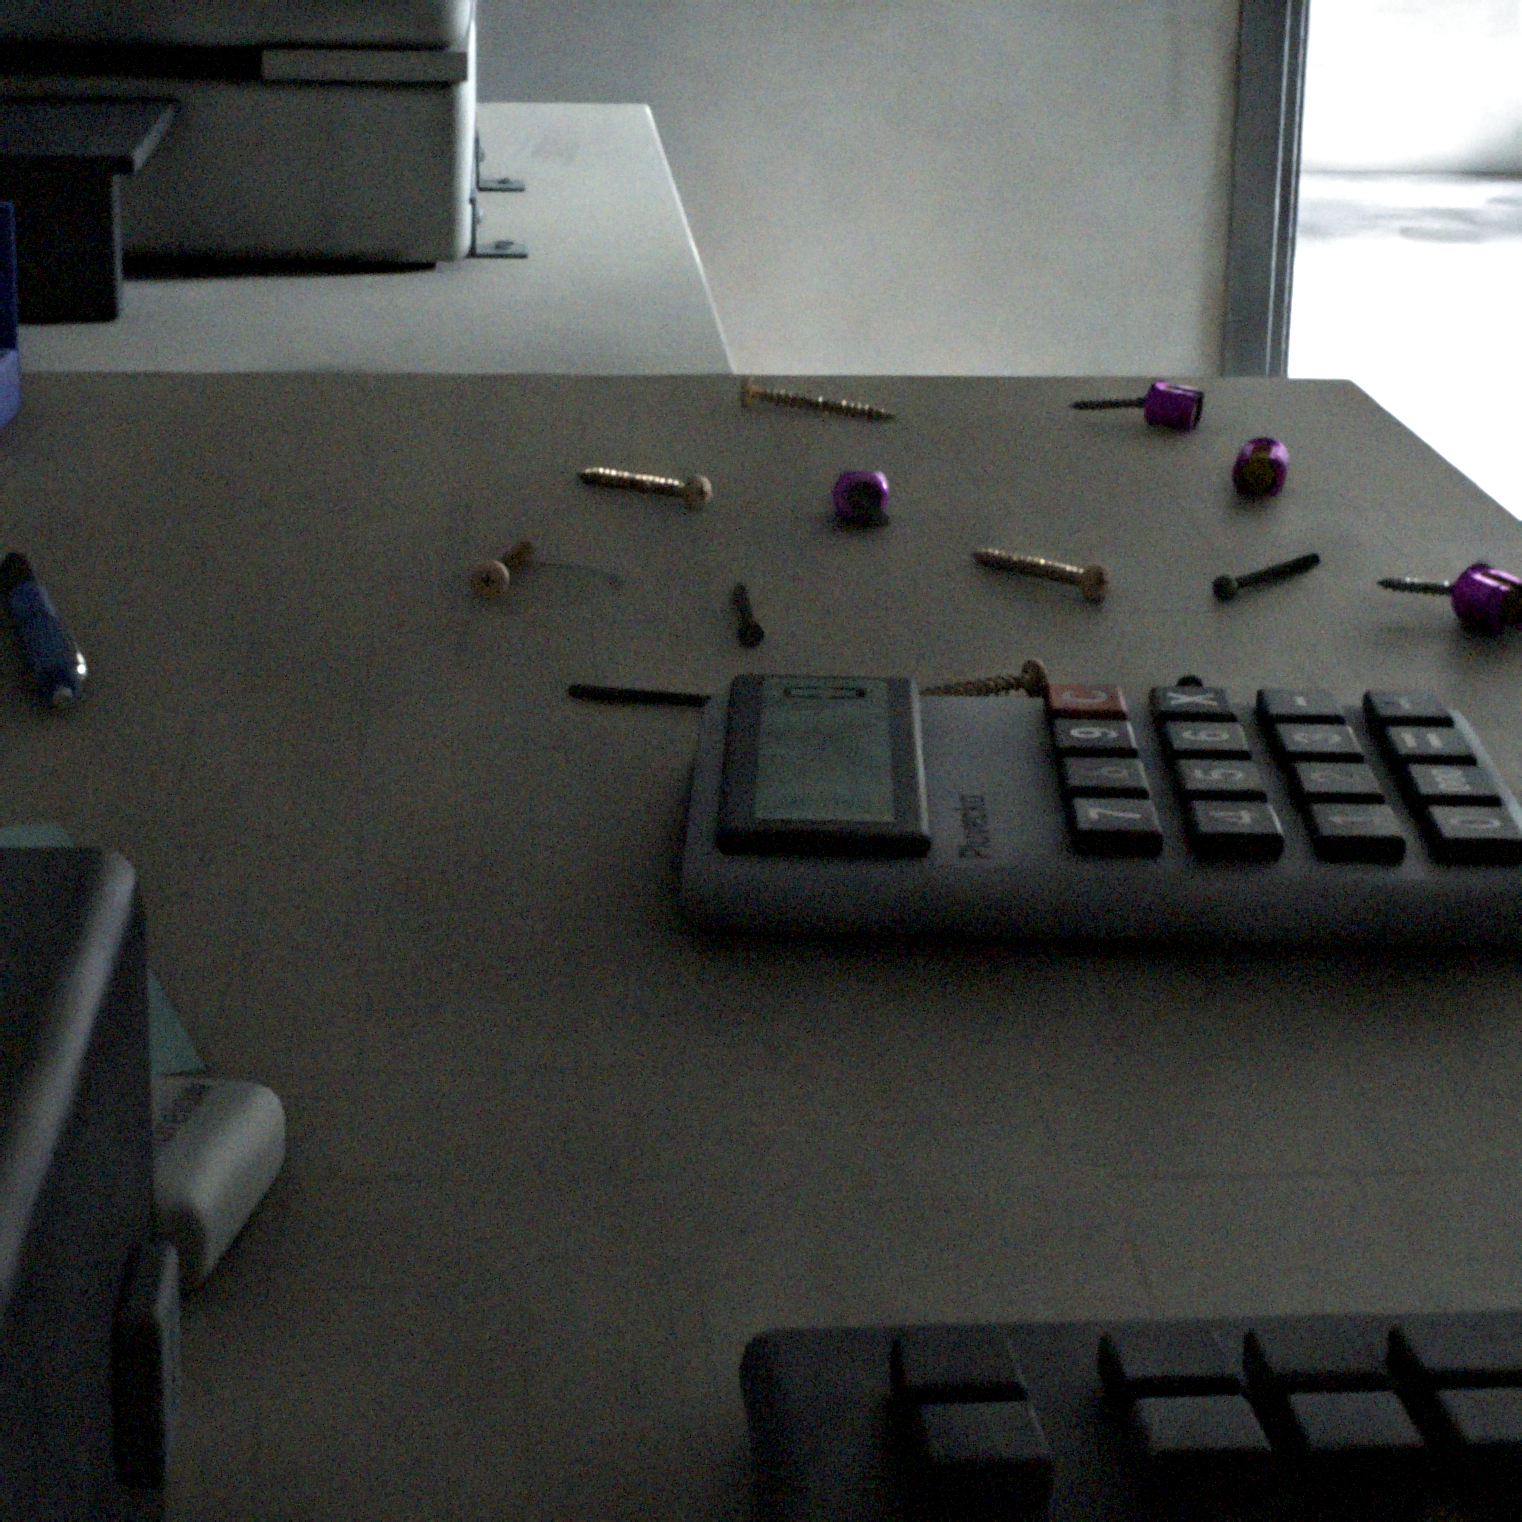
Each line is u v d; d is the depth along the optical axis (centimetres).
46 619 83.5
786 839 65.6
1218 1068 60.3
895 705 73.7
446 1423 47.5
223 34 154.1
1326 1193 55.4
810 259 307.5
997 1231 53.8
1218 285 310.6
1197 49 304.6
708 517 99.3
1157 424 112.2
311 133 155.5
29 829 71.3
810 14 301.5
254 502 100.1
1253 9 303.4
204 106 154.8
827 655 85.5
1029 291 309.6
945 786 70.1
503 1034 61.2
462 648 85.5
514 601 89.9
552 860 70.3
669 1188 55.1
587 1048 60.7
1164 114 306.0
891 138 305.0
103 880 39.3
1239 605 90.9
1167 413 111.8
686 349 141.0
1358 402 117.2
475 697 81.4
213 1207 51.0
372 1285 51.6
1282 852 66.0
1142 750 72.7
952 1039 61.4
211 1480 45.9
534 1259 52.5
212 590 90.4
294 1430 47.3
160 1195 50.5
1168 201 308.2
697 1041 61.1
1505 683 84.2
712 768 71.1
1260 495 103.4
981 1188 55.3
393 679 82.7
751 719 72.5
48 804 73.1
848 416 113.4
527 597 90.3
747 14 301.1
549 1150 56.4
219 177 155.7
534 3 299.7
